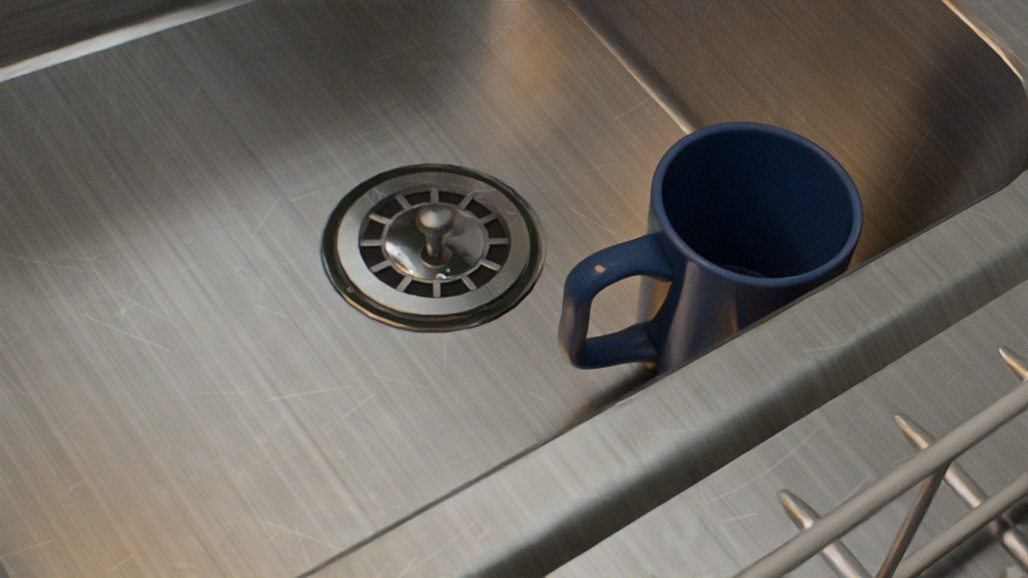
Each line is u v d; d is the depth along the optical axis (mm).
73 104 615
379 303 594
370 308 591
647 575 381
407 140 649
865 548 402
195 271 583
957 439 320
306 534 530
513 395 585
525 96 682
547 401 588
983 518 398
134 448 533
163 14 652
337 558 358
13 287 559
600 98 693
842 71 603
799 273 629
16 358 542
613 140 679
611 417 399
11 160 592
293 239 603
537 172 656
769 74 639
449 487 555
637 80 706
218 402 552
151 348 558
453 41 691
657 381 410
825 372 428
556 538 376
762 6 624
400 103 660
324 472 546
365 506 542
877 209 622
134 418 539
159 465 531
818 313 438
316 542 529
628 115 691
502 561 368
